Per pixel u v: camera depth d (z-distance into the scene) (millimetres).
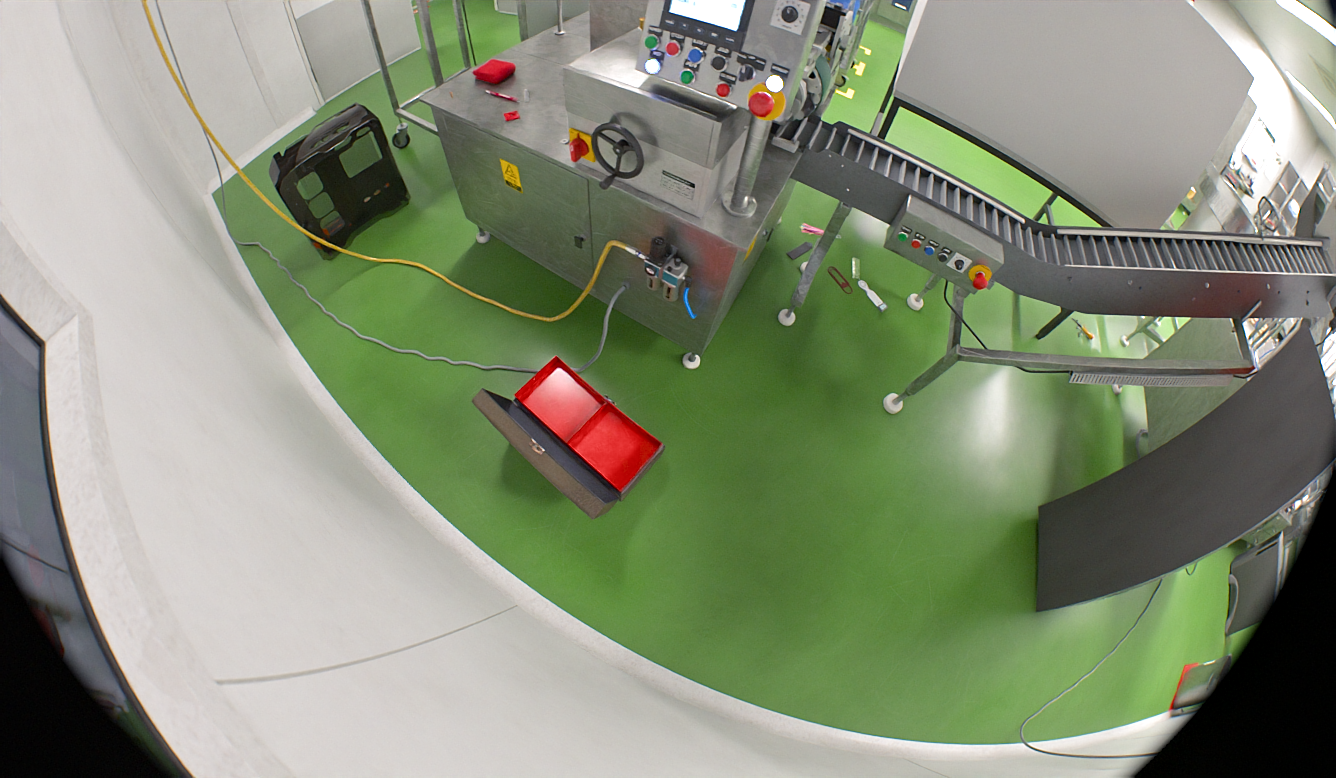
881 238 1785
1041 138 1020
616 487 960
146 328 334
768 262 1657
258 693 87
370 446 1070
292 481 485
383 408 1161
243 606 160
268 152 1991
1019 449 1117
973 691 555
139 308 340
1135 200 854
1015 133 1076
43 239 130
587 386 1173
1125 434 1062
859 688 663
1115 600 566
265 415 603
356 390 1184
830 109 2499
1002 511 973
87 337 169
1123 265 687
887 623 793
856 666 715
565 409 1127
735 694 692
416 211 1728
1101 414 1155
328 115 2240
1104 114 816
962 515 990
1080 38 755
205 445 313
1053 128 972
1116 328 1465
